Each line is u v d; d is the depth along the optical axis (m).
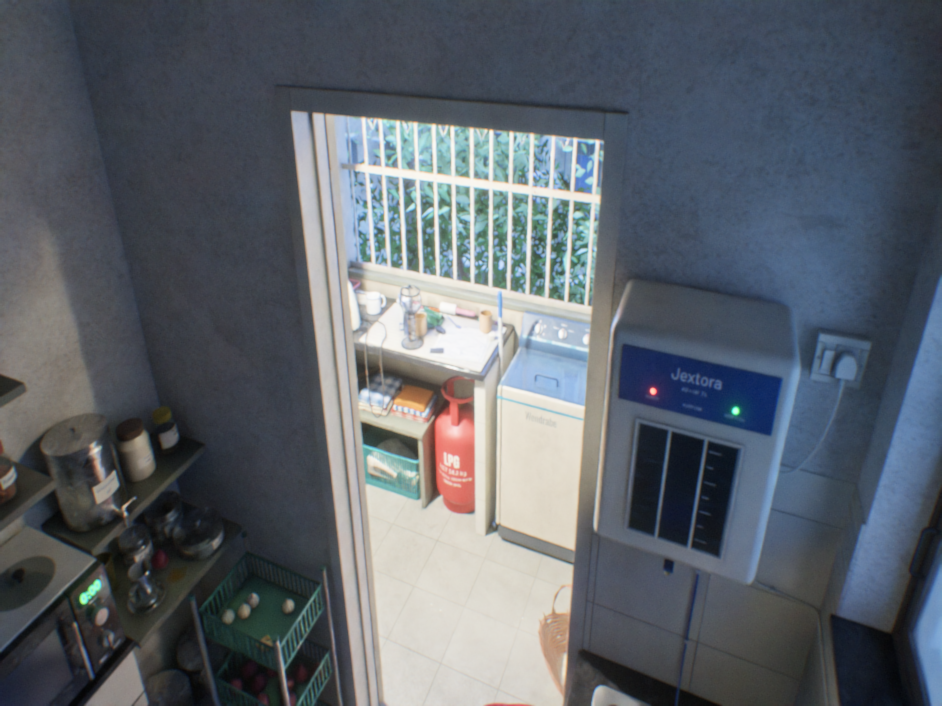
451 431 3.422
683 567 1.622
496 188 3.271
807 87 1.147
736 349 1.145
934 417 1.144
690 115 1.245
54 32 1.811
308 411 2.022
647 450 1.283
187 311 2.098
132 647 1.895
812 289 1.265
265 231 1.826
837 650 1.295
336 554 2.203
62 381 1.978
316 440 2.055
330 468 2.055
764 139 1.206
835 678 1.263
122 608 2.075
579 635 1.852
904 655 1.256
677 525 1.316
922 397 1.140
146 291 2.152
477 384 3.132
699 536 1.303
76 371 2.019
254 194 1.794
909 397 1.149
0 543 1.861
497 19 1.336
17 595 1.684
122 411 2.206
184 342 2.163
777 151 1.204
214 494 2.413
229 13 1.613
